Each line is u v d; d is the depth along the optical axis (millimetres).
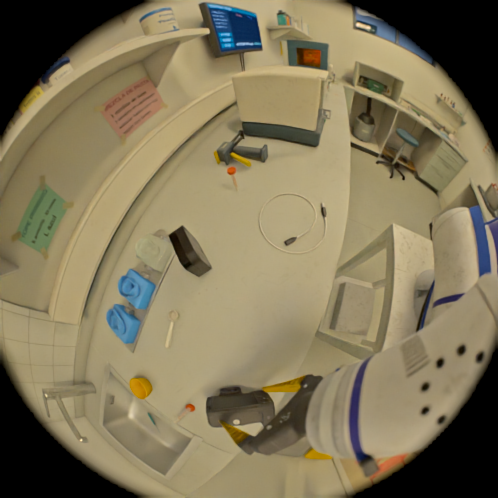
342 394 69
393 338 281
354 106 1366
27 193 105
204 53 302
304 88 286
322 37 558
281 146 504
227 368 289
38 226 158
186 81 353
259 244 380
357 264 699
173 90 340
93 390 258
